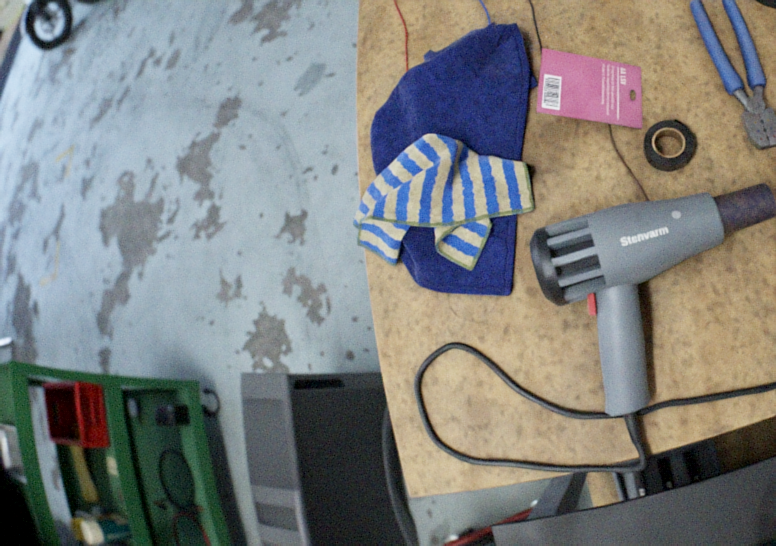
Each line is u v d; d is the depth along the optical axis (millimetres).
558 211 518
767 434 968
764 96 554
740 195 457
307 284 1370
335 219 1441
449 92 542
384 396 1208
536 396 450
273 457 749
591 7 609
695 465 948
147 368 1266
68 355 1267
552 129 551
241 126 1594
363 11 634
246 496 1122
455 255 498
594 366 462
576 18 604
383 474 1077
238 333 1317
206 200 1493
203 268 1400
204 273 1393
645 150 517
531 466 422
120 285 1384
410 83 530
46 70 1978
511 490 1154
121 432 751
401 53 601
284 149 1543
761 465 470
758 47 578
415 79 530
